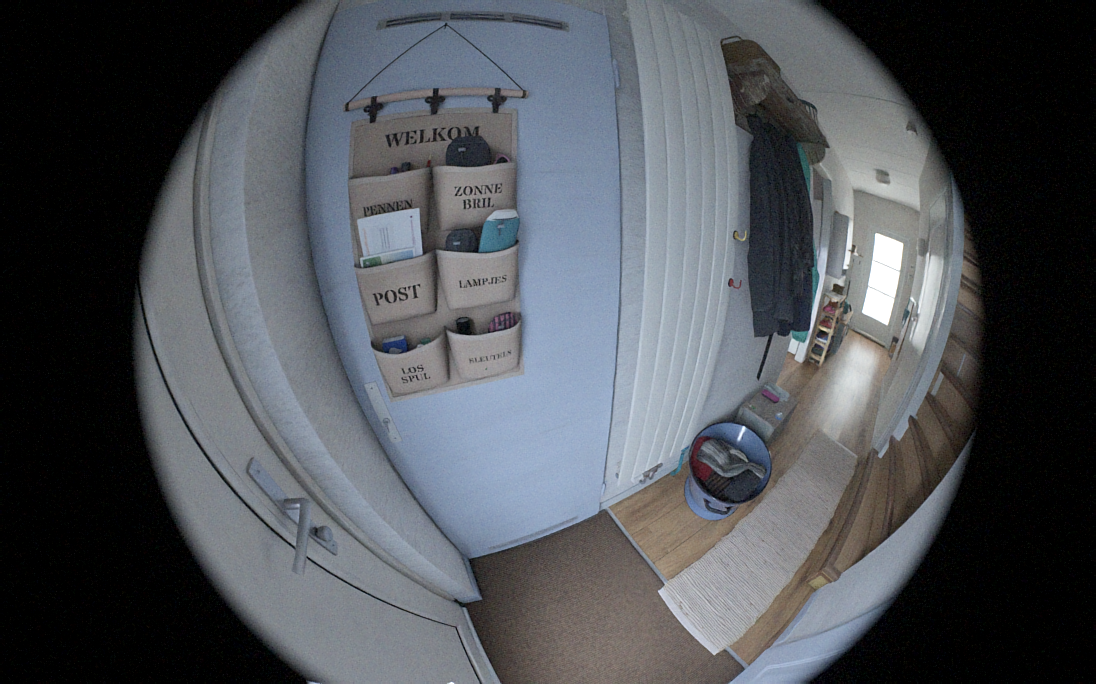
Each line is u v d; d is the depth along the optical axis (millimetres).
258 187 169
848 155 1283
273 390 250
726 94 523
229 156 92
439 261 483
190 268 90
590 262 659
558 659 529
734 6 313
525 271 598
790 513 945
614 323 766
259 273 207
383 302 445
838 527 677
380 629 234
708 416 1389
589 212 604
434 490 726
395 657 190
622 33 414
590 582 890
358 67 235
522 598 817
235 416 171
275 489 202
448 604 624
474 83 370
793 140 751
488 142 443
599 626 676
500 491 848
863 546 401
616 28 401
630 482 1280
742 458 1213
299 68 131
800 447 1359
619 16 376
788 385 2022
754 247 885
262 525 146
